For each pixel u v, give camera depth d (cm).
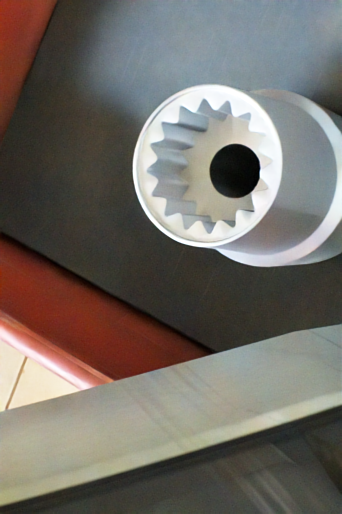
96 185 19.6
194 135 14.7
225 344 18.3
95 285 19.6
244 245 13.8
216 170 14.8
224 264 18.3
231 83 18.2
